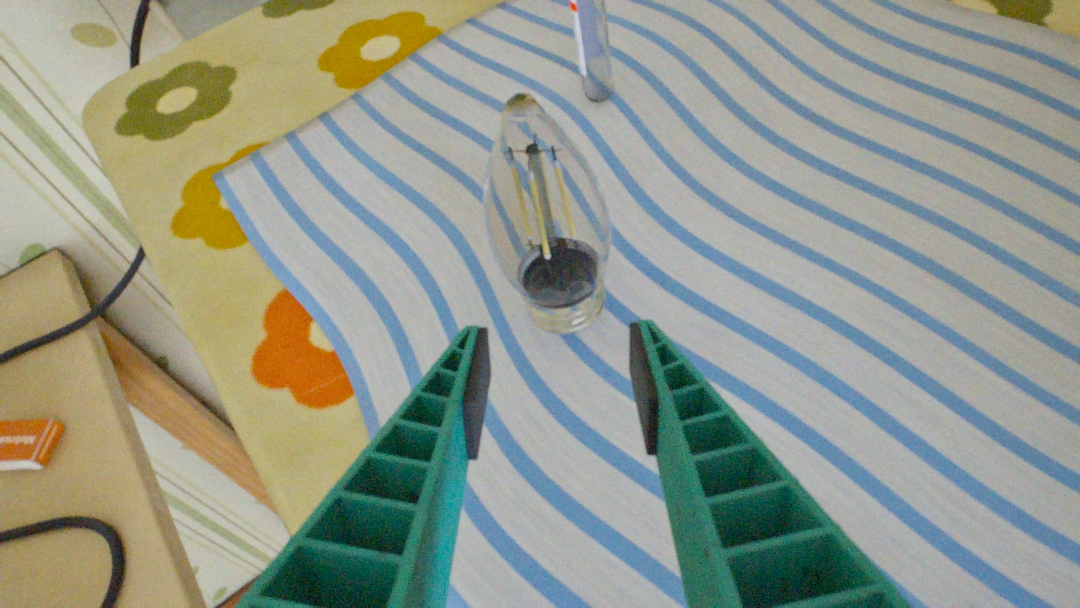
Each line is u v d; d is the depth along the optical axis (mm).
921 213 234
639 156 272
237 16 394
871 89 273
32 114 513
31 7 475
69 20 492
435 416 121
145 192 309
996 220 227
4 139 512
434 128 302
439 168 286
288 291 259
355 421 221
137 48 447
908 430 191
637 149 274
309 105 329
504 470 202
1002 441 185
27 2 472
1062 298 207
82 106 530
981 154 245
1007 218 227
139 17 439
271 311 255
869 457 188
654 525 186
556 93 304
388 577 83
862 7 305
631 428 204
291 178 297
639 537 185
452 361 139
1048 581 164
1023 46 271
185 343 717
